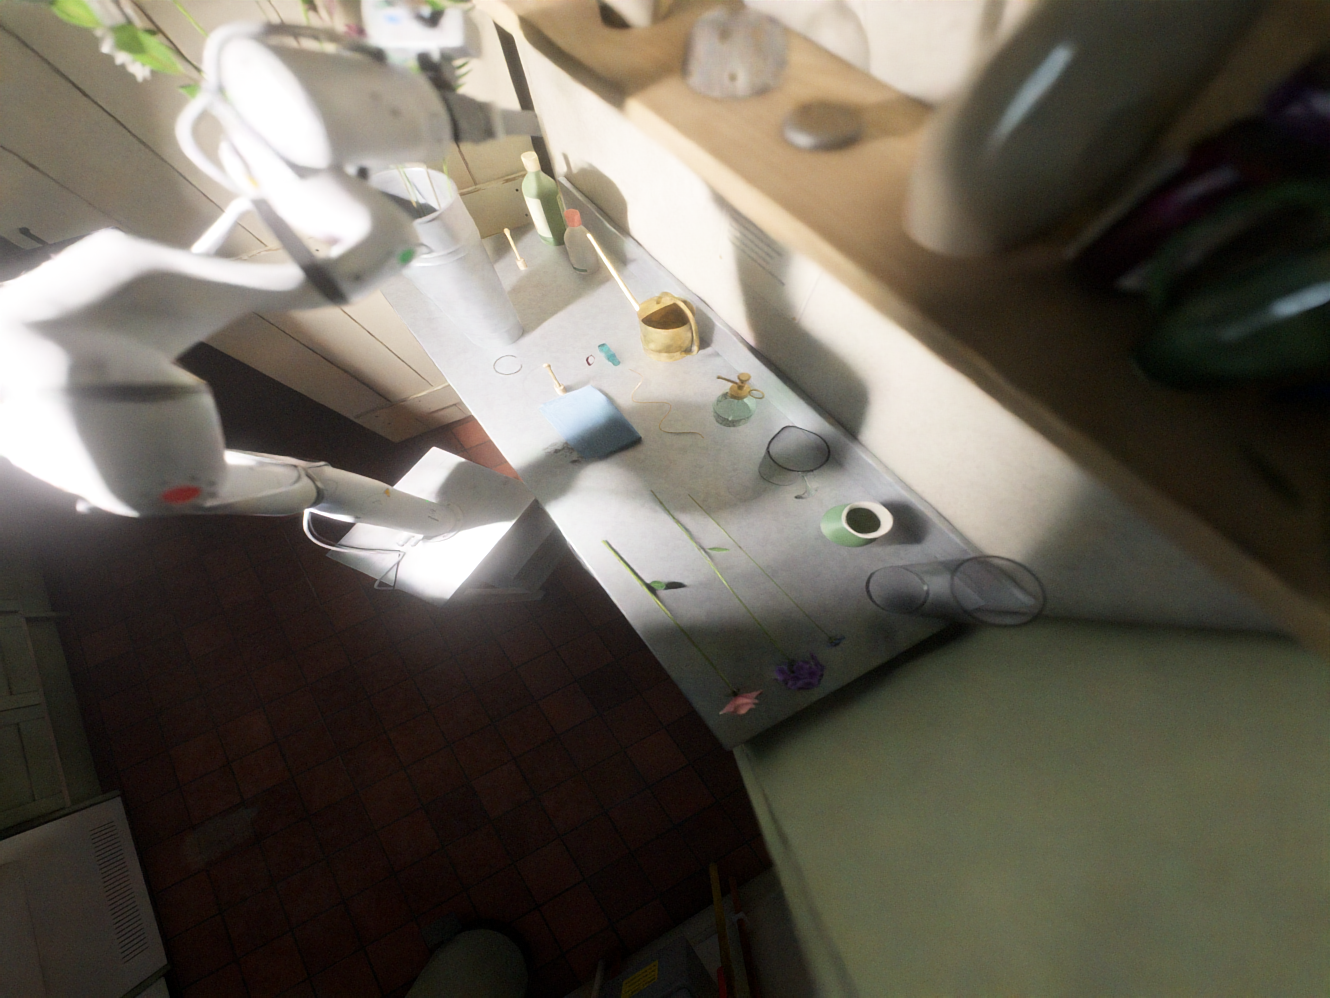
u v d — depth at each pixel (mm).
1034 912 268
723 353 894
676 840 1294
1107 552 487
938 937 281
